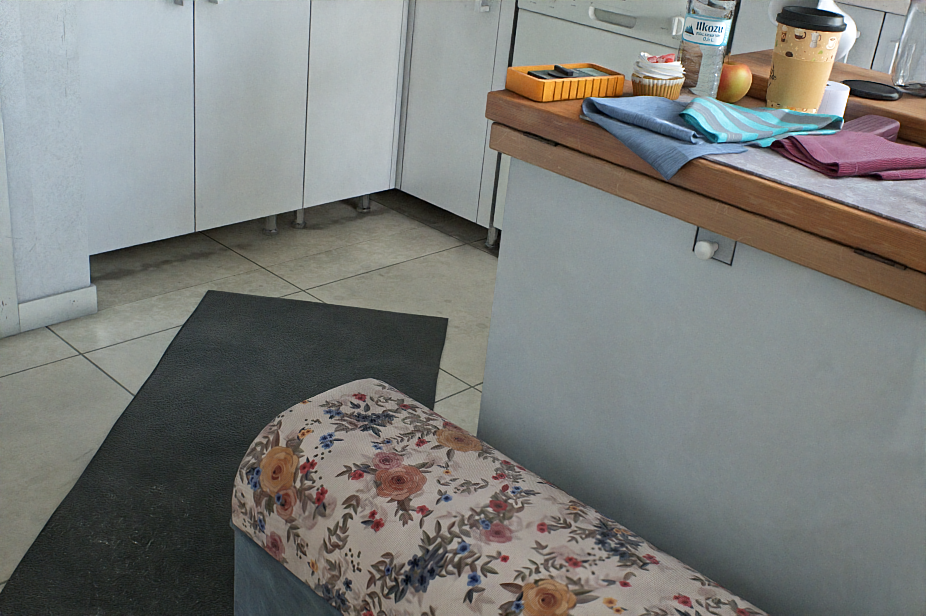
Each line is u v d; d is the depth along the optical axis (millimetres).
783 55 1287
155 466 1957
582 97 1302
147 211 2631
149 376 2246
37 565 1685
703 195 1121
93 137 2456
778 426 1149
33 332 2377
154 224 2660
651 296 1227
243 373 2296
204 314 2531
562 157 1236
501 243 1376
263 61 2715
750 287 1133
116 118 2480
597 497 1363
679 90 1326
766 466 1172
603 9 2536
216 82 2638
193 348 2374
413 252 3017
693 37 1419
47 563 1691
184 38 2530
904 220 986
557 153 1240
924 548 1064
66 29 2203
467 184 3006
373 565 1176
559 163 1241
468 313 2689
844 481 1109
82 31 2345
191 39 2545
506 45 2784
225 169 2753
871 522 1099
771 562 1198
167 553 1741
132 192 2582
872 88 1497
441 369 2410
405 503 1199
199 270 2764
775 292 1113
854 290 1051
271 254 2904
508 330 1405
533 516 1189
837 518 1125
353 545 1197
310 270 2833
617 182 1189
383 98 3057
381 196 3414
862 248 1007
